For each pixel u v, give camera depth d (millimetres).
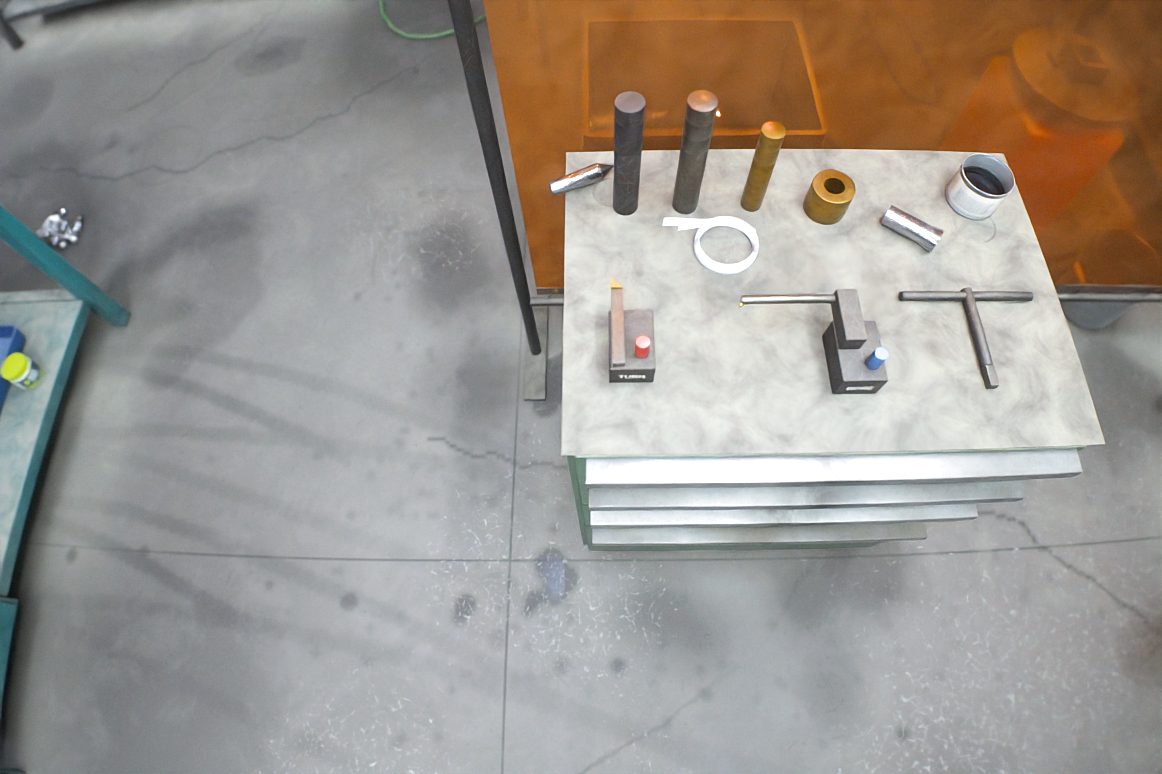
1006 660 1463
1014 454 796
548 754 1426
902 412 806
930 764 1377
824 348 844
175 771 1412
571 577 1594
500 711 1468
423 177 2158
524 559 1616
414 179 2156
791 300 807
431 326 1911
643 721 1450
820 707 1445
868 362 779
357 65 2416
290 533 1661
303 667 1518
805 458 805
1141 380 1758
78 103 2433
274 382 1850
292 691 1494
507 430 1764
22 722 1448
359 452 1751
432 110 2292
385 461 1738
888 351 842
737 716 1446
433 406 1802
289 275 2008
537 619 1554
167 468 1746
